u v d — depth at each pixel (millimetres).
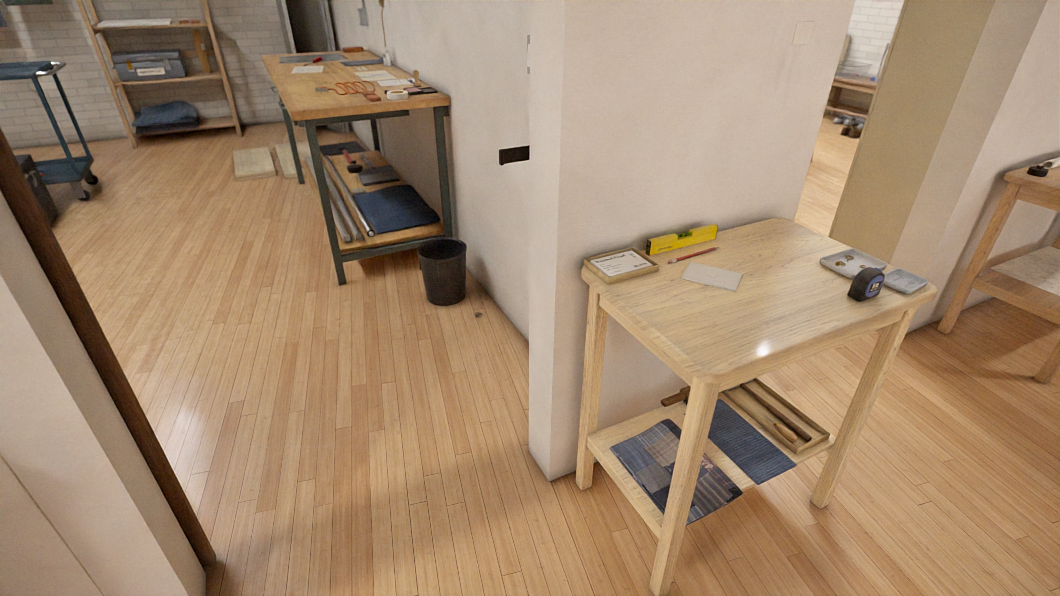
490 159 2316
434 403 2077
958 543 1585
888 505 1695
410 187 3498
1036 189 2047
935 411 2053
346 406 2061
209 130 5397
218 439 1916
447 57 2498
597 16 1085
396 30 3157
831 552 1559
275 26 5288
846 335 1221
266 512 1663
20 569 1087
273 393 2121
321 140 5115
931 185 2188
